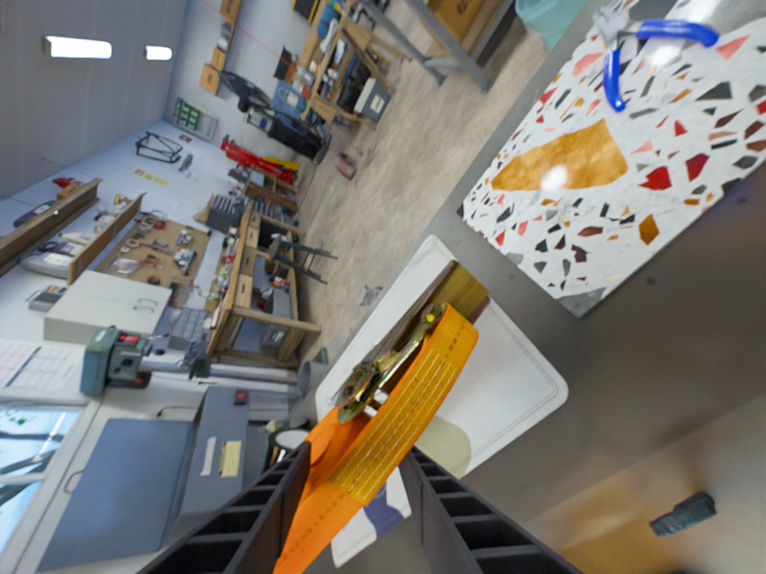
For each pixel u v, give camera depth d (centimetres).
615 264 21.1
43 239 258.6
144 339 193.1
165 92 596.9
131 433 187.7
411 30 318.7
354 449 13.1
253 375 241.8
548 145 28.7
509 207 30.5
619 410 18.9
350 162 364.8
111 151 431.7
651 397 17.8
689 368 16.8
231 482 159.7
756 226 16.3
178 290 298.0
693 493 15.4
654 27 22.7
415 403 13.7
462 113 192.9
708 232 17.8
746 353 15.3
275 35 609.3
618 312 20.4
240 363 279.5
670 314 18.2
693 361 16.8
